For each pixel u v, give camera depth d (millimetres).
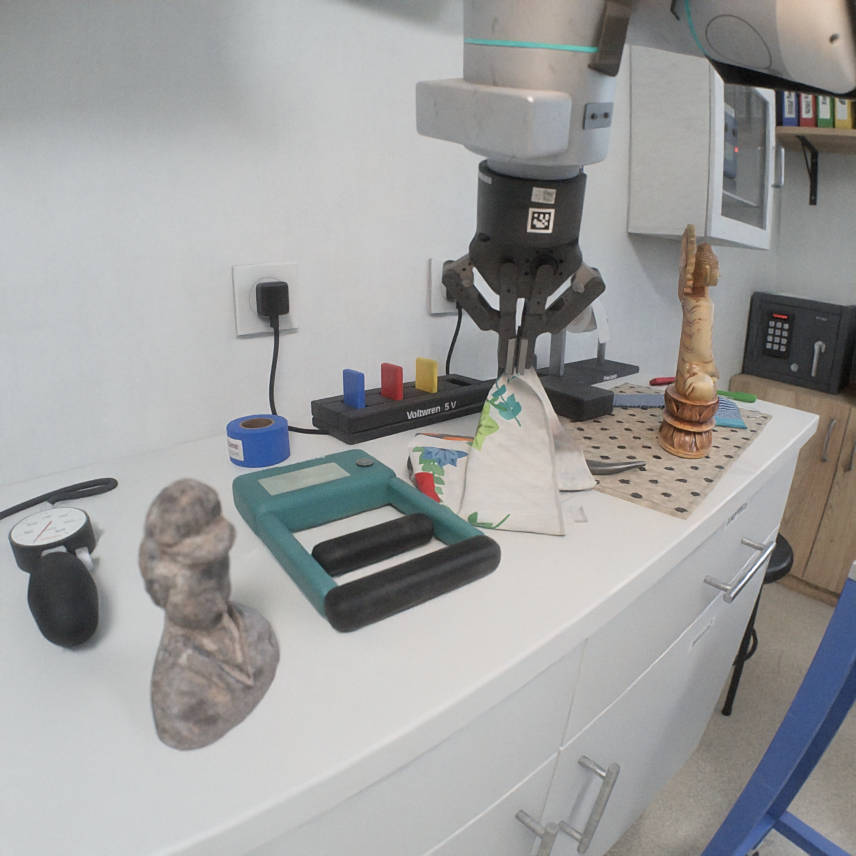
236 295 603
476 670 281
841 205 1576
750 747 1083
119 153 479
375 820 285
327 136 621
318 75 586
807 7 175
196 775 208
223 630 244
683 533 417
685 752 932
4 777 184
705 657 717
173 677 222
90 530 382
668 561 404
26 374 482
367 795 272
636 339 1218
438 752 304
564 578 363
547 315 420
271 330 644
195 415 619
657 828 919
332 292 692
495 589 353
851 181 1516
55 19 383
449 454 490
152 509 204
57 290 481
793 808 888
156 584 210
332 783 219
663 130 950
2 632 281
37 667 258
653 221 1028
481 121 279
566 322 410
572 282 396
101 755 210
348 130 636
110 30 424
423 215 747
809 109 1358
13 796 176
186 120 511
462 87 276
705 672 759
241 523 436
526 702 358
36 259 459
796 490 1590
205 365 611
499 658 290
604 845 765
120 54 441
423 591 328
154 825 180
